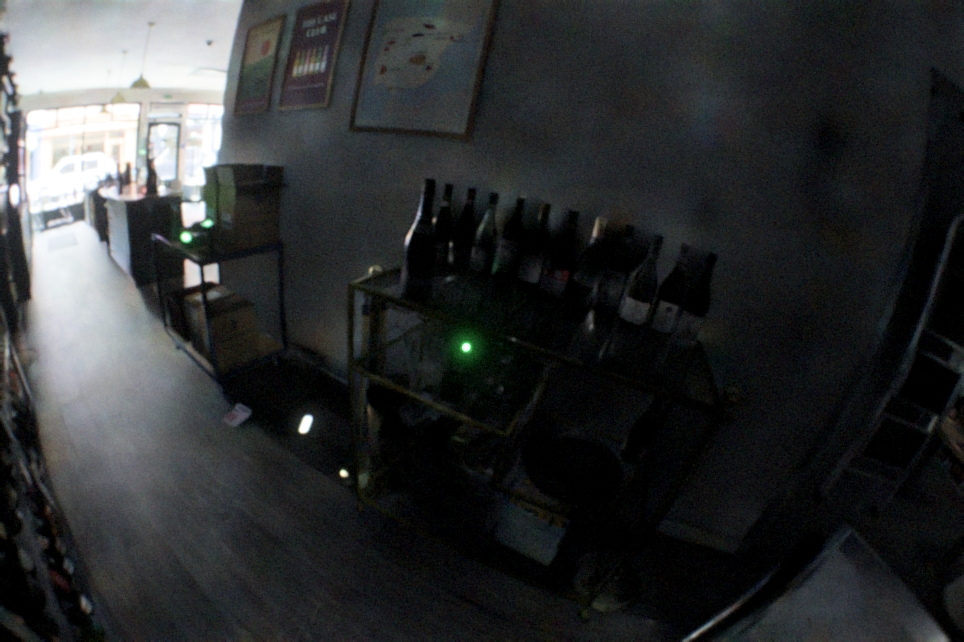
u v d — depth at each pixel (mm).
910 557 1117
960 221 625
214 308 1631
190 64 3793
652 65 979
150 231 2484
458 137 1302
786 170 916
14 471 385
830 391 1042
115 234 2521
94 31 1421
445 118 1306
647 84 1010
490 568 1171
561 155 1204
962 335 676
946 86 494
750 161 961
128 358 1666
